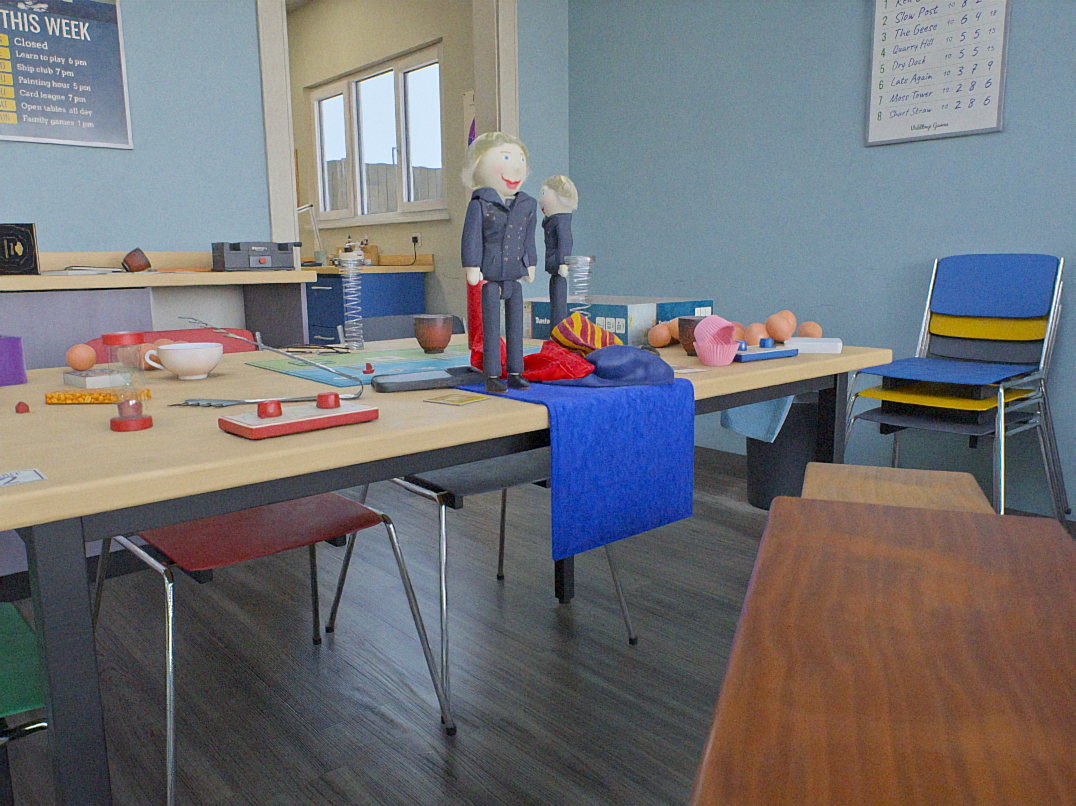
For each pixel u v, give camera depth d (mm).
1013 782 325
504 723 1668
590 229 4014
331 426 880
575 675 1858
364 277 4759
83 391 1069
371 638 2052
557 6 3909
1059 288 2469
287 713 1715
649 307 1685
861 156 2952
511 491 3343
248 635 2077
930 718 370
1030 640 444
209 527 1497
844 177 3009
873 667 417
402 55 5143
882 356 1547
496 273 1050
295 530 1487
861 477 918
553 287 1618
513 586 2369
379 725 1667
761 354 1411
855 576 535
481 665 1909
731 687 399
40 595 706
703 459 3650
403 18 4992
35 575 704
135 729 1663
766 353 1418
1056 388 2570
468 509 3108
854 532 621
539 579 2418
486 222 1039
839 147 3010
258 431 822
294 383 1217
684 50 3474
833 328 3112
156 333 1728
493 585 2378
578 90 3964
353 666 1911
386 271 4836
